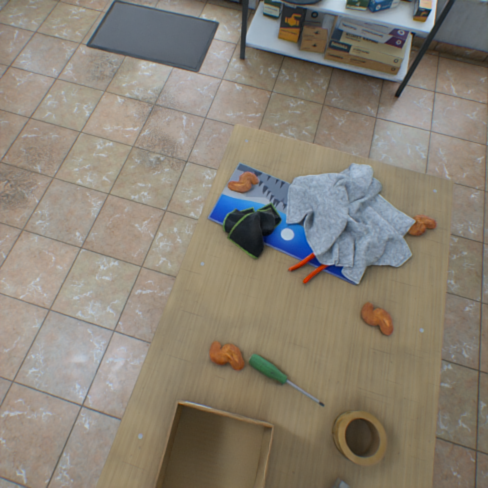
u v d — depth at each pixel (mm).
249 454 814
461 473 1541
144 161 2124
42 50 2456
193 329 924
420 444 834
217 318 936
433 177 1123
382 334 930
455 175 2138
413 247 1028
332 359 903
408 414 858
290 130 2240
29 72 2375
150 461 807
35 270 1847
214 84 2374
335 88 2386
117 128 2214
